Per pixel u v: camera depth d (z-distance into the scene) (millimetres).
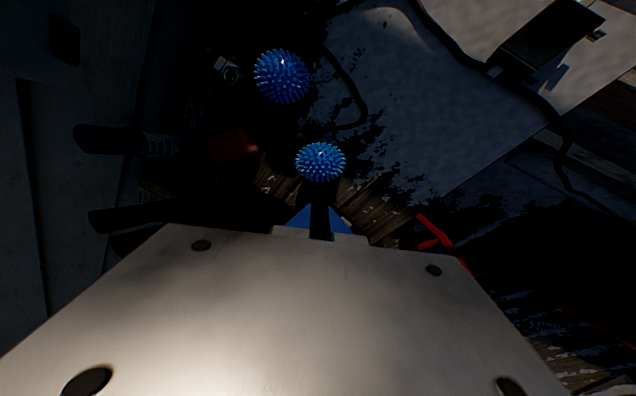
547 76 190
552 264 869
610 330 811
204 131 351
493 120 214
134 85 283
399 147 254
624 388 966
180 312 50
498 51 179
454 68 210
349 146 275
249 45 274
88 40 224
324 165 236
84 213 394
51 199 335
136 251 64
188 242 71
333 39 238
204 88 274
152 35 262
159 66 291
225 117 329
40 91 232
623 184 519
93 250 491
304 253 77
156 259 63
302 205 335
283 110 289
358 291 66
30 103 235
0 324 473
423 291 72
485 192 881
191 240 72
